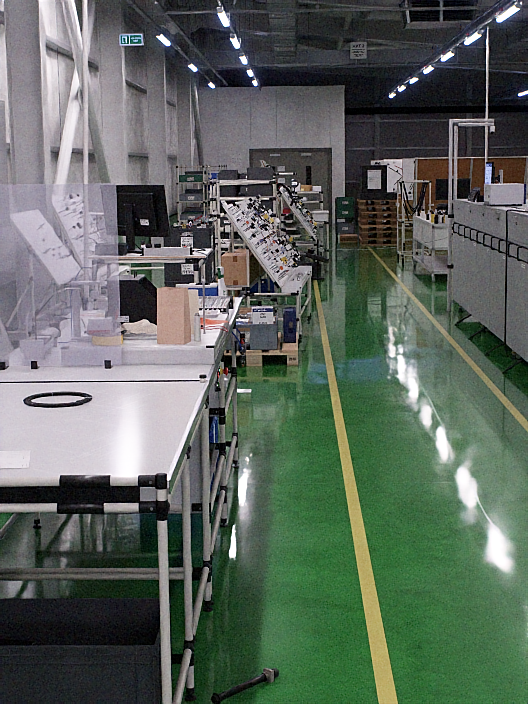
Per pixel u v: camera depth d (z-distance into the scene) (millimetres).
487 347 11966
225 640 4677
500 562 5545
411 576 5373
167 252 7322
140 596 5168
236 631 4766
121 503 3339
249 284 12326
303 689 4232
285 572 5448
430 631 4740
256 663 4458
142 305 5904
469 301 13490
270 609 4997
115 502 3341
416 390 9757
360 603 5052
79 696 3548
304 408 9098
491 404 9155
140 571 5041
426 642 4632
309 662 4461
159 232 7552
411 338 12647
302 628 4788
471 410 8944
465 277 13791
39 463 3561
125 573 4984
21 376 5050
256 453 7700
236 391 7285
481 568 5467
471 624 4806
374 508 6439
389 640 4656
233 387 6937
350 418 8719
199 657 4519
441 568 5474
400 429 8338
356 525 6139
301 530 6069
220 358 5617
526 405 9101
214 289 7024
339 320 14175
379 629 4766
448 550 5726
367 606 5015
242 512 6397
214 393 5347
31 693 3550
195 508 4990
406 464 7369
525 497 6611
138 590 5241
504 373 10484
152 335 5615
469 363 11028
